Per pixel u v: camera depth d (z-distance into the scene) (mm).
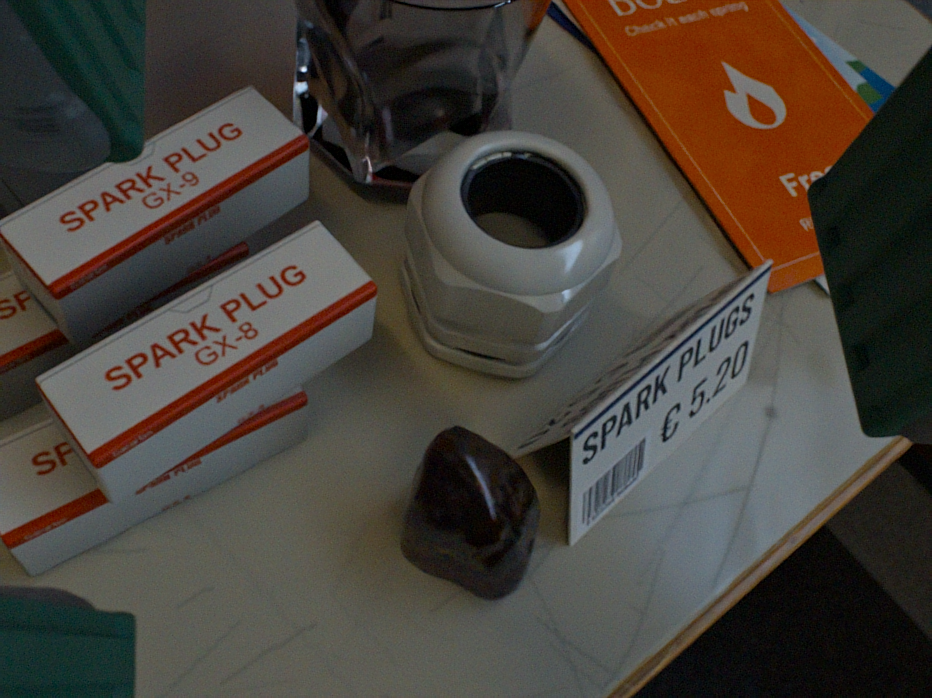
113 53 68
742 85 397
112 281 256
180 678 252
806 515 306
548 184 294
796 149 382
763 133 384
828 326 346
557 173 288
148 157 268
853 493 315
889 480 1394
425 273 285
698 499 303
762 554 297
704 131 379
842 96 403
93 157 71
